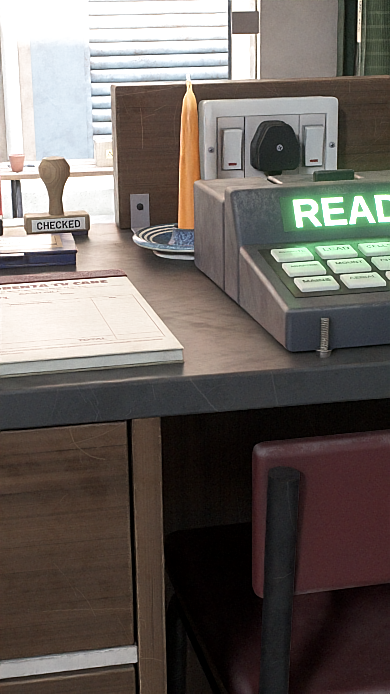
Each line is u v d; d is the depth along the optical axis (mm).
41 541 741
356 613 1031
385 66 2202
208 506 1280
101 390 714
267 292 789
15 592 747
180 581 1122
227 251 880
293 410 1268
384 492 829
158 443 736
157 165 1143
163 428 1244
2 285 903
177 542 1170
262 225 858
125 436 732
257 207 860
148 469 739
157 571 760
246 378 731
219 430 1257
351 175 923
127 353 740
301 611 1035
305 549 828
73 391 711
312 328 759
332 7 2283
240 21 2257
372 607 1040
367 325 767
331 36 2298
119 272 934
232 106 1102
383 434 823
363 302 765
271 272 807
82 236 1127
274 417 1266
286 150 1097
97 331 781
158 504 747
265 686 855
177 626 1202
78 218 1125
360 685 927
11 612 751
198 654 1075
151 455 737
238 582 1087
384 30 2183
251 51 2326
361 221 873
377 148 1181
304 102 1115
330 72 2318
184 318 848
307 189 871
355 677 936
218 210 896
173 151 1142
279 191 866
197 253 974
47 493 733
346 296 773
